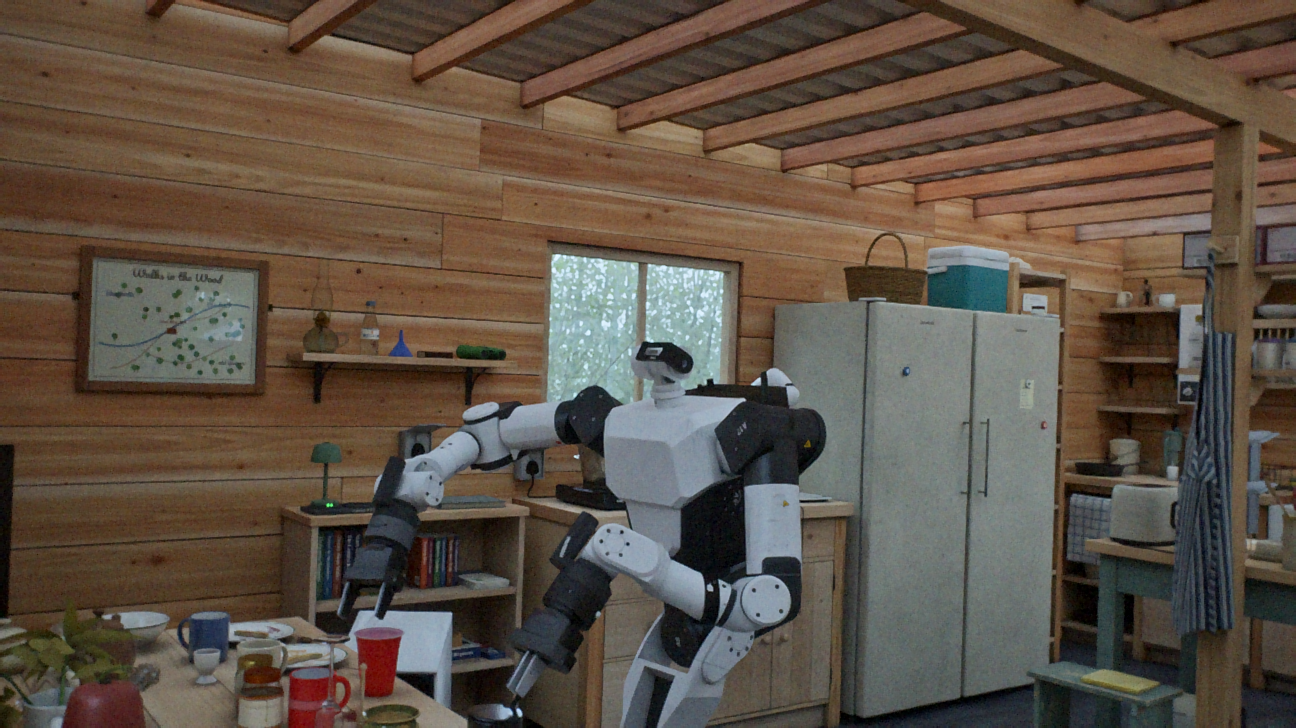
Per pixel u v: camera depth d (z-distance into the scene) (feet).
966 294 16.573
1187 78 10.357
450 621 11.462
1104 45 9.605
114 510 11.487
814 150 16.032
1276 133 11.310
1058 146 14.438
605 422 6.828
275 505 12.425
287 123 12.436
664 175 15.404
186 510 11.888
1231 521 10.778
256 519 12.309
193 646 7.717
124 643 7.095
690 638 6.625
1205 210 17.317
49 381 11.136
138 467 11.612
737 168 16.144
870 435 14.819
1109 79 9.917
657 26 11.935
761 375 6.524
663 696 6.706
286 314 12.460
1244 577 11.026
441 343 13.535
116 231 11.460
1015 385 16.470
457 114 13.631
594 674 12.631
